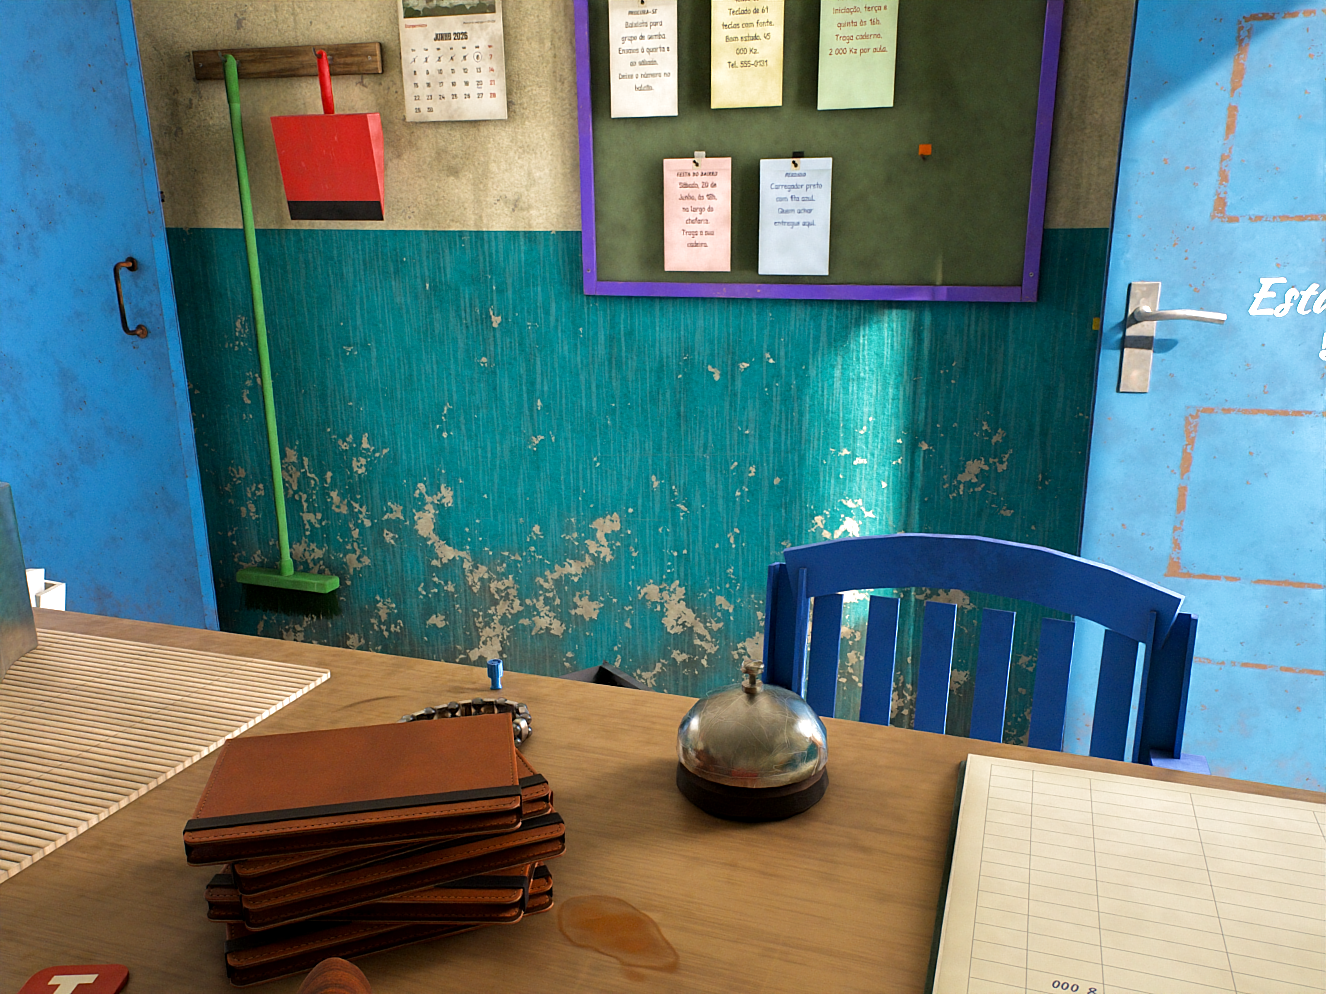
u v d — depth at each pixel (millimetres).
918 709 1310
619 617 2631
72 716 729
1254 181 1799
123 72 2480
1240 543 1944
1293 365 1852
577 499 2586
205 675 788
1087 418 2164
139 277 2615
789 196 2212
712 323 2365
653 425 2472
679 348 2405
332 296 2664
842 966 491
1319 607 1937
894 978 484
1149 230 1862
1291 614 1954
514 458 2614
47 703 749
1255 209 1809
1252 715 2013
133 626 892
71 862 578
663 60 2226
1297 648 1966
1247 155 1793
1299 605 1946
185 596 2829
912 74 2099
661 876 556
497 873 518
